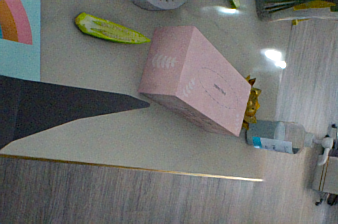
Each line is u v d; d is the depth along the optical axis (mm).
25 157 367
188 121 607
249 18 733
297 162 3807
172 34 479
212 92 532
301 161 3935
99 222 1472
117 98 122
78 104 106
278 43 888
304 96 3610
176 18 533
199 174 672
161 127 547
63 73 386
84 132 424
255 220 3027
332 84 4552
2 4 316
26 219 1185
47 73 370
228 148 753
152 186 1734
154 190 1753
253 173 896
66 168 1286
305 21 3238
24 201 1167
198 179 2097
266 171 3048
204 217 2242
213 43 632
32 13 340
